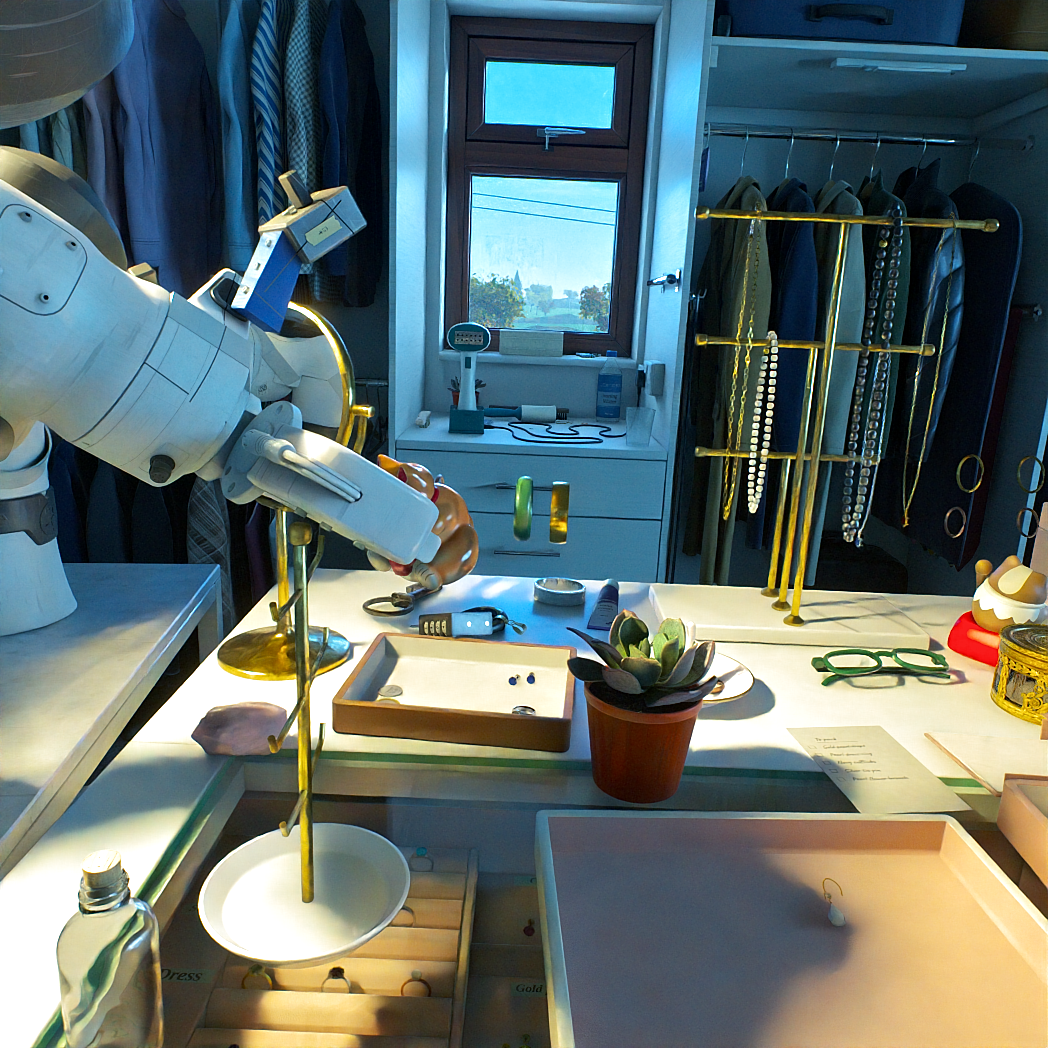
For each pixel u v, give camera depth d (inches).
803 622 35.25
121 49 9.92
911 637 34.86
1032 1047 15.69
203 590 41.33
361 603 37.67
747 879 20.02
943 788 24.72
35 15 8.57
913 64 76.07
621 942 17.84
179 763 24.27
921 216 82.90
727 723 28.11
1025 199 86.53
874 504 105.96
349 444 106.46
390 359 80.94
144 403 15.16
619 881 19.75
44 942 17.44
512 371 104.08
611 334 108.90
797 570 34.90
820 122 96.25
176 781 23.37
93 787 22.92
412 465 20.75
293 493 15.46
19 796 23.63
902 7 74.88
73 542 87.13
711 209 31.43
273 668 29.96
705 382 96.73
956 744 26.53
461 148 103.34
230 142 77.39
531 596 39.57
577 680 30.85
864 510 108.07
